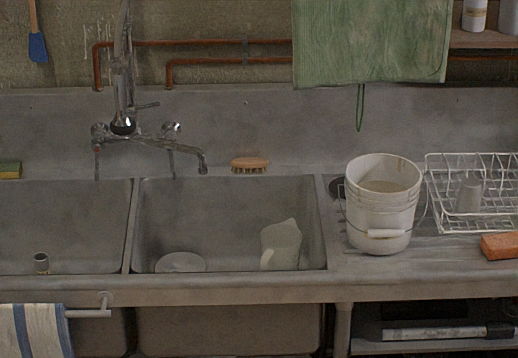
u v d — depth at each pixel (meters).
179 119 2.692
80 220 2.787
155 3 2.556
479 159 2.795
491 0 2.581
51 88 2.664
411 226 2.422
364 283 2.342
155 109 2.673
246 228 2.822
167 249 2.852
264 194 2.762
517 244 2.389
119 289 2.327
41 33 2.588
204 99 2.662
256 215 2.799
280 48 2.638
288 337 2.480
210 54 2.640
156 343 2.476
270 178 2.734
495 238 2.413
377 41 2.067
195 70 2.664
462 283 2.358
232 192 2.754
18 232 2.802
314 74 2.076
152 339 2.469
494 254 2.379
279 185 2.747
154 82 2.679
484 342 2.525
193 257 2.827
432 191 2.673
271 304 2.420
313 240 2.696
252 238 2.841
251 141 2.738
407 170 2.443
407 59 2.102
